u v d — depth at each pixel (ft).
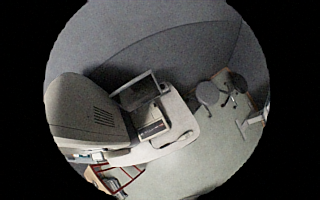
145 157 1.602
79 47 0.823
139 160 1.582
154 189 2.288
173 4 0.903
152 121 1.835
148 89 1.262
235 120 3.003
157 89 1.338
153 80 1.180
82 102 0.627
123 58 1.507
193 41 1.850
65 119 0.354
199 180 2.083
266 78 1.399
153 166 3.166
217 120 3.476
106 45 1.119
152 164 3.238
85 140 0.435
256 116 1.819
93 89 0.921
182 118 1.871
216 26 1.557
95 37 0.890
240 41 2.252
